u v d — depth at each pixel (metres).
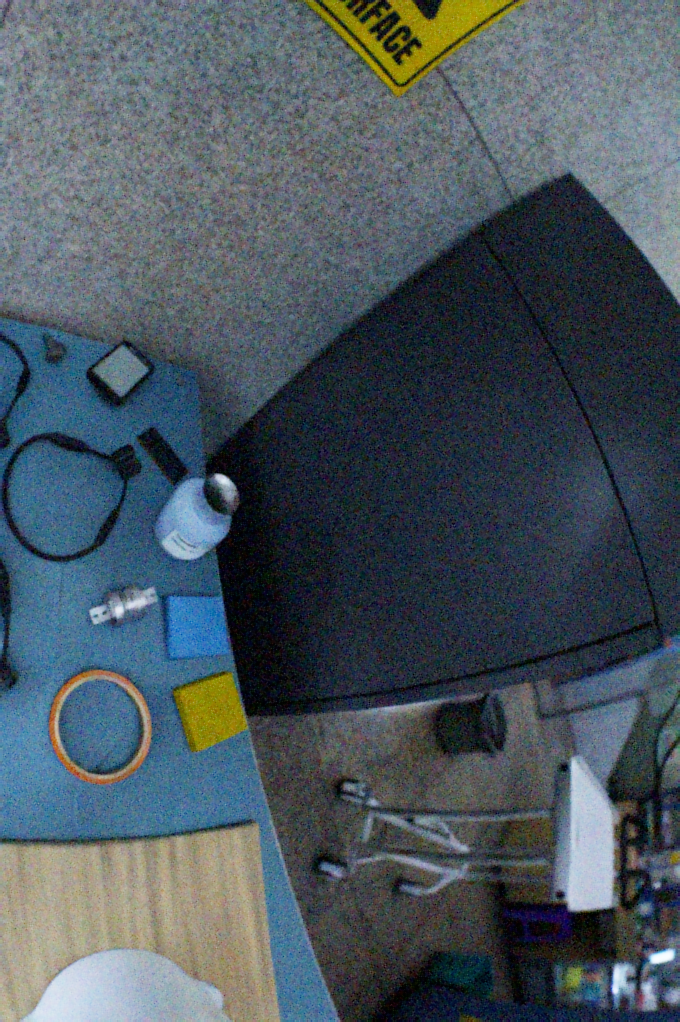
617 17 0.129
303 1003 0.240
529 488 0.339
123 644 0.300
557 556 0.318
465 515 0.383
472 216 0.371
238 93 0.205
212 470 0.725
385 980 0.978
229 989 0.200
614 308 0.281
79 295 0.330
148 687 0.303
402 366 0.444
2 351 0.278
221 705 0.337
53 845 0.179
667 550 0.251
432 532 0.407
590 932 1.430
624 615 0.272
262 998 0.212
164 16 0.128
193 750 0.304
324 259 0.399
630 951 1.073
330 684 0.490
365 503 0.470
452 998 0.867
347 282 0.440
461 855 0.739
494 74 0.210
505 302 0.357
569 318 0.312
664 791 4.421
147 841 0.232
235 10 0.140
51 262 0.279
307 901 0.971
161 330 0.424
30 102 0.140
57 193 0.222
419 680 0.404
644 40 0.141
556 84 0.212
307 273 0.412
